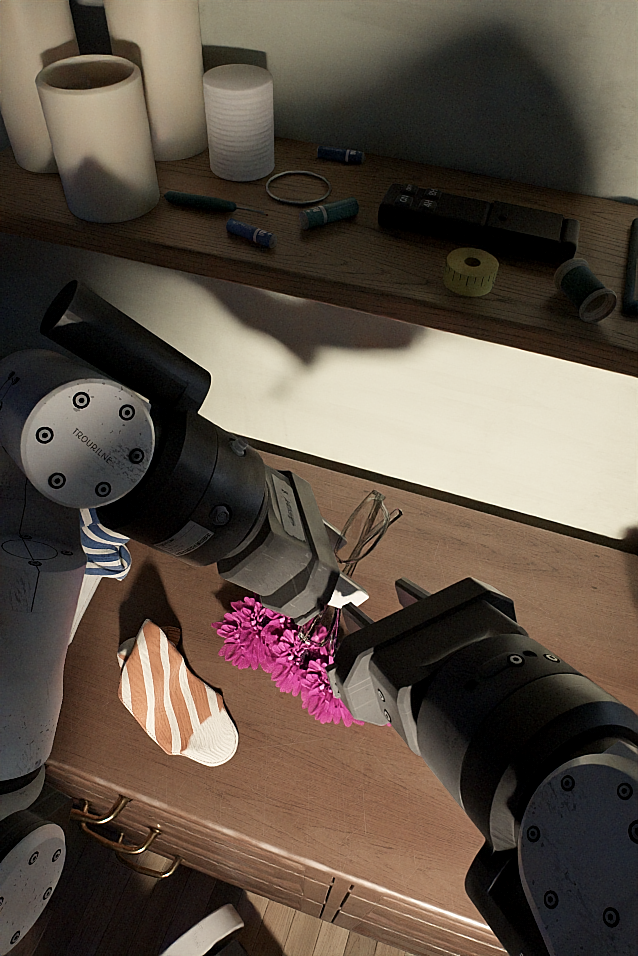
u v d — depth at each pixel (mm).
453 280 465
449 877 619
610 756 230
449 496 937
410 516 886
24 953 1245
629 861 202
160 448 374
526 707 284
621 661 763
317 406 887
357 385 834
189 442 376
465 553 851
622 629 789
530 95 528
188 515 381
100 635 765
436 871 622
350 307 485
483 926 595
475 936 750
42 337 966
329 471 930
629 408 725
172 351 382
